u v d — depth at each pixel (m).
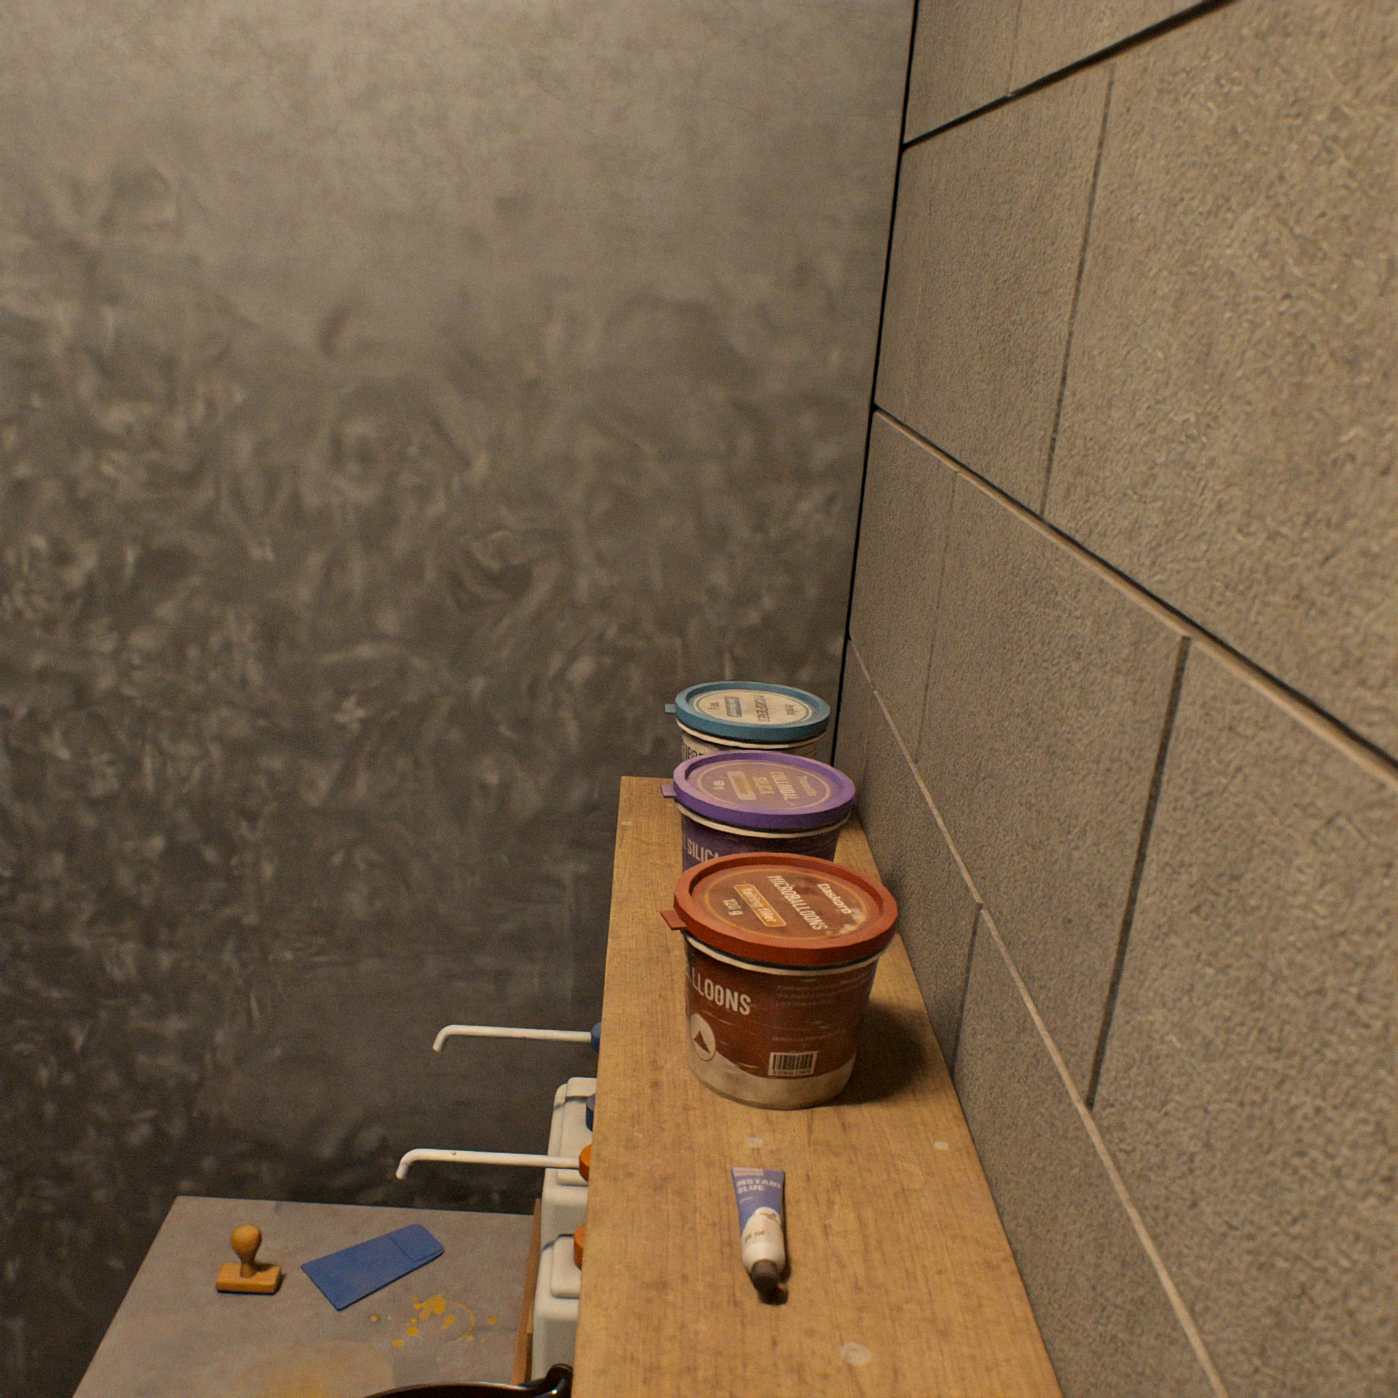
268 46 1.217
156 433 1.342
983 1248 0.709
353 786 1.474
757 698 1.205
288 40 1.215
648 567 1.379
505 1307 1.436
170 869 1.516
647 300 1.286
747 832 0.951
